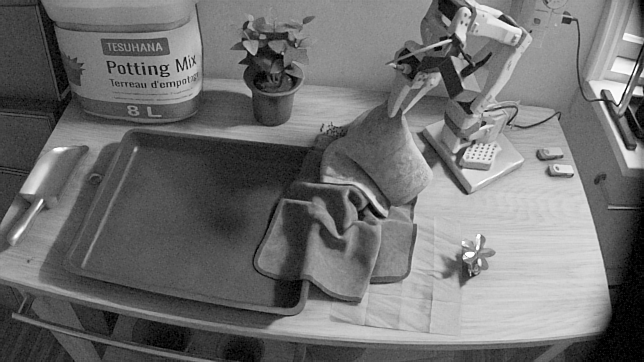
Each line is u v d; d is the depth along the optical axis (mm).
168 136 754
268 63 690
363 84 797
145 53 721
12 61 969
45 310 767
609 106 485
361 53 758
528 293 422
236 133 775
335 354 914
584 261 408
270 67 684
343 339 481
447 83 413
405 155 534
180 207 682
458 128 551
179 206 684
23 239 697
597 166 649
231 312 547
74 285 622
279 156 693
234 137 769
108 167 727
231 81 875
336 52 777
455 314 449
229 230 635
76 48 762
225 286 572
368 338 470
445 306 462
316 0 728
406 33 698
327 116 759
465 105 536
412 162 534
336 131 727
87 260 644
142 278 607
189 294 543
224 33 836
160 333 1108
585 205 468
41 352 1343
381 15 697
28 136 1010
